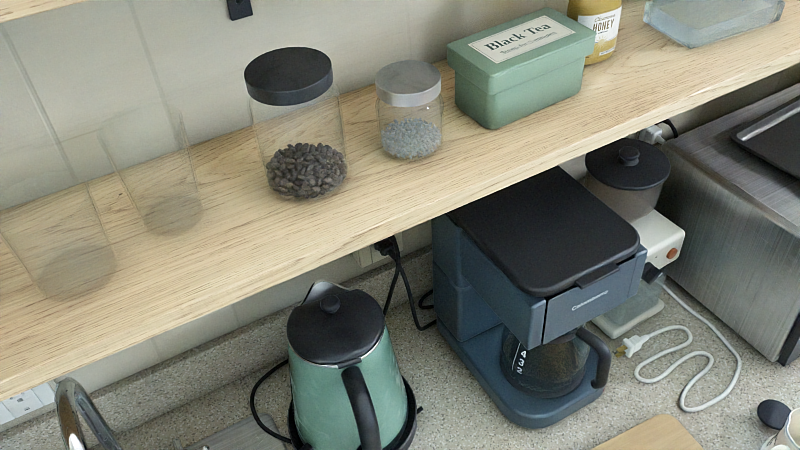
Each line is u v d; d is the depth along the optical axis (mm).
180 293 623
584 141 756
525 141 758
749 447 917
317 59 653
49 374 582
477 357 1005
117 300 621
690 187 1004
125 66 703
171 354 969
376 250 1007
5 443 894
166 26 699
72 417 652
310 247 656
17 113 678
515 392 959
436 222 921
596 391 957
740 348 1032
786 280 911
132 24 682
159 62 717
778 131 1026
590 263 785
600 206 854
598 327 1076
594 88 826
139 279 639
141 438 982
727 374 1001
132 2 670
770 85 1331
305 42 787
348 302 850
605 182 915
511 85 739
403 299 1130
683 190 1019
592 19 820
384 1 806
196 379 1000
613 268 784
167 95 743
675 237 968
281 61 654
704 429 940
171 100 748
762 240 922
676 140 1028
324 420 859
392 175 728
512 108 767
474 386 1012
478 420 971
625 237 812
